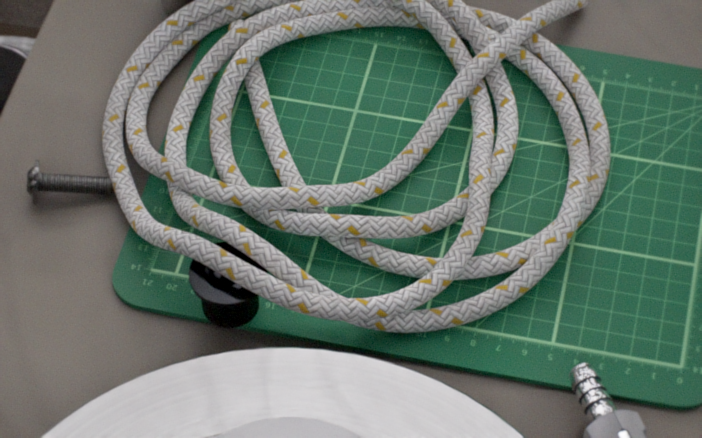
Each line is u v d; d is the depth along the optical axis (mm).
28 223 759
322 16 816
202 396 669
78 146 785
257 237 712
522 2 838
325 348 720
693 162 775
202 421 662
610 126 788
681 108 794
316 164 775
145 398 668
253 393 669
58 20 832
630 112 793
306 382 672
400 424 661
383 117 791
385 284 736
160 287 735
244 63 790
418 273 732
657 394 703
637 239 750
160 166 754
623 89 801
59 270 744
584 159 759
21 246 752
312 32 814
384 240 750
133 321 728
